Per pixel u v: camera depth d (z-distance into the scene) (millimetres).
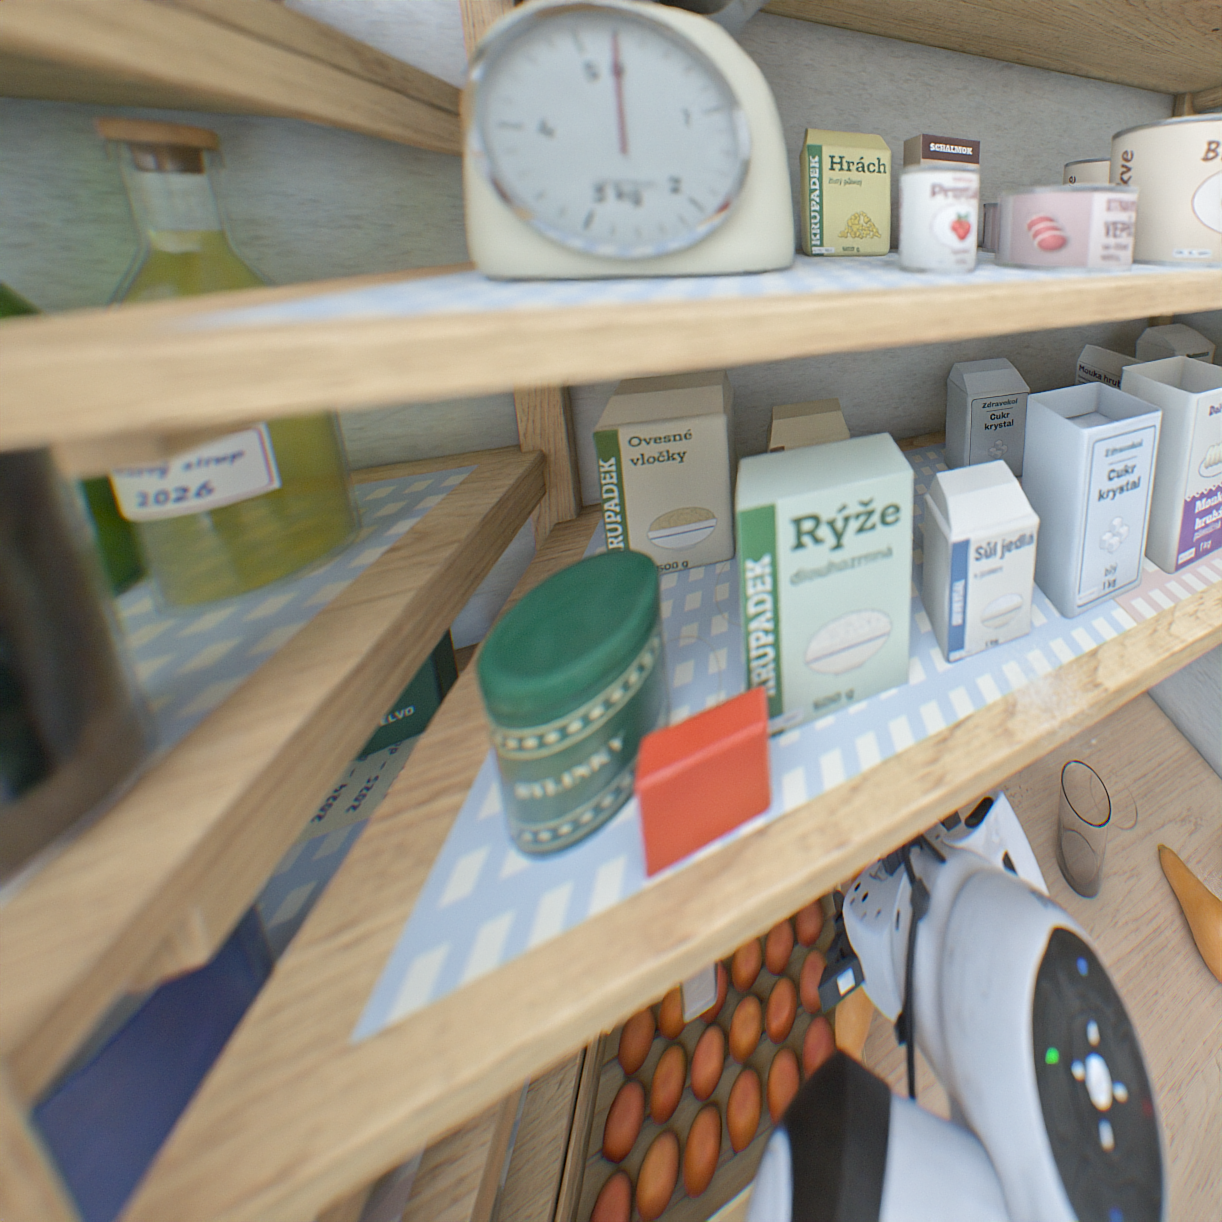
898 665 267
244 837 159
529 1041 153
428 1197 270
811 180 348
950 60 529
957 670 280
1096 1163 165
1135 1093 181
